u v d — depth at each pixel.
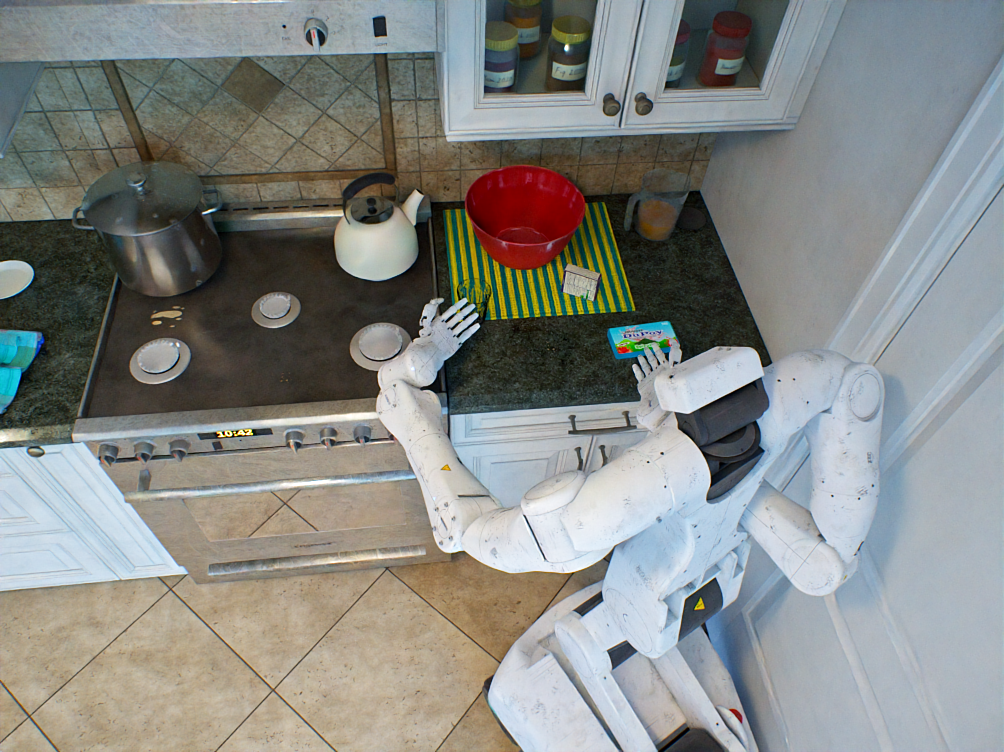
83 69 1.563
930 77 1.112
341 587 2.253
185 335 1.668
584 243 1.889
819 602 1.546
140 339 1.656
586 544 0.912
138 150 1.725
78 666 2.084
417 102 1.718
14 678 2.057
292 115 1.707
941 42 1.084
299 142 1.765
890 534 1.288
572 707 1.718
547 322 1.726
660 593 1.155
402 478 1.647
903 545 1.254
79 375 1.580
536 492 0.960
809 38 1.331
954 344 1.098
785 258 1.591
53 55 1.033
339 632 2.171
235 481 1.707
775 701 1.800
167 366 1.591
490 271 1.815
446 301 1.752
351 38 1.064
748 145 1.728
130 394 1.566
